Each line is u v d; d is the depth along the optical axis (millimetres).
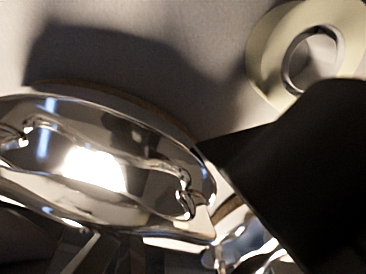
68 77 85
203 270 2266
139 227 67
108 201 69
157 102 98
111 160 82
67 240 2010
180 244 198
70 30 73
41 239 1285
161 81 91
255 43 74
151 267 2441
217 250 151
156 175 89
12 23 69
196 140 101
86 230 58
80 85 76
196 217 85
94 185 72
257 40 72
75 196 63
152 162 84
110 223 62
